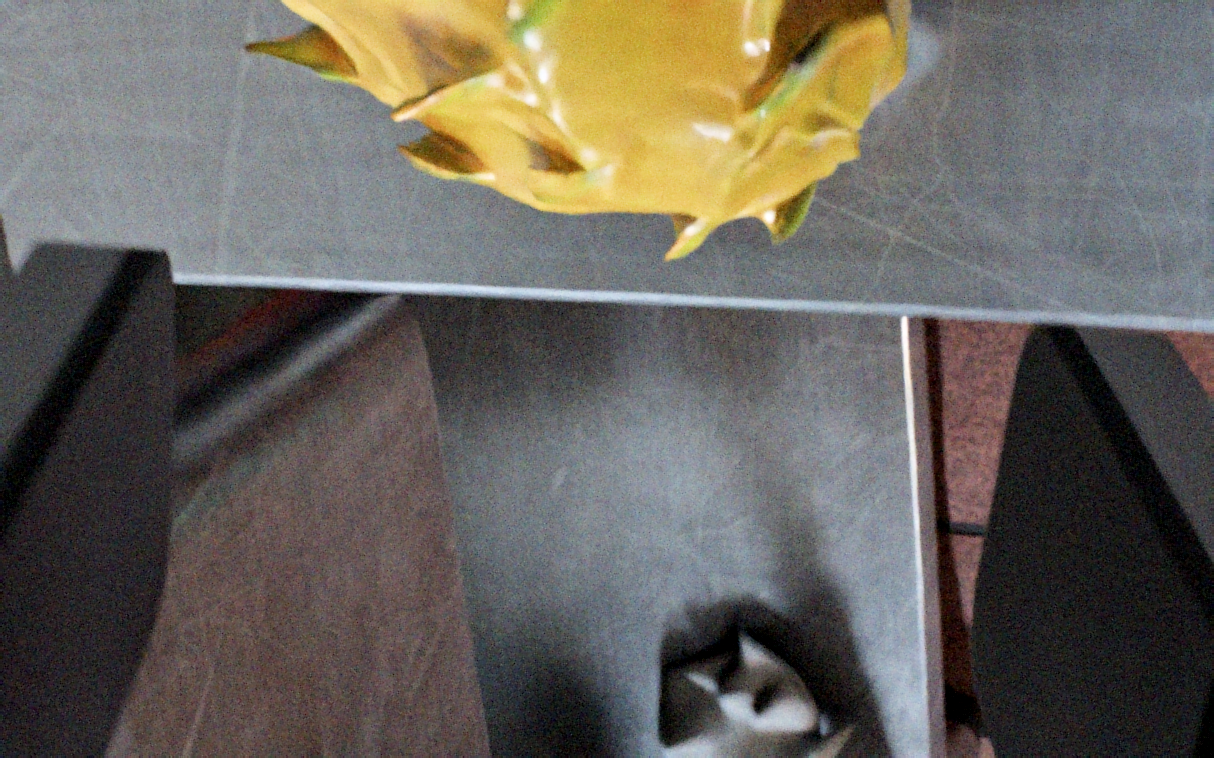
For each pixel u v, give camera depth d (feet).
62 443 0.283
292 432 2.160
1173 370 0.328
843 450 3.907
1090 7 0.966
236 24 1.215
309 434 2.185
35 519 0.270
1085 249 1.013
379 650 2.329
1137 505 0.283
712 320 3.942
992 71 1.003
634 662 4.340
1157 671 0.267
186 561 2.005
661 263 1.137
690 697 4.207
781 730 4.125
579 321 4.090
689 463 4.088
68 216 1.338
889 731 4.092
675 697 4.223
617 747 4.450
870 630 4.026
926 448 3.903
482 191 1.176
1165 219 0.986
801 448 3.951
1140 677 0.274
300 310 2.271
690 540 4.156
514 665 4.504
